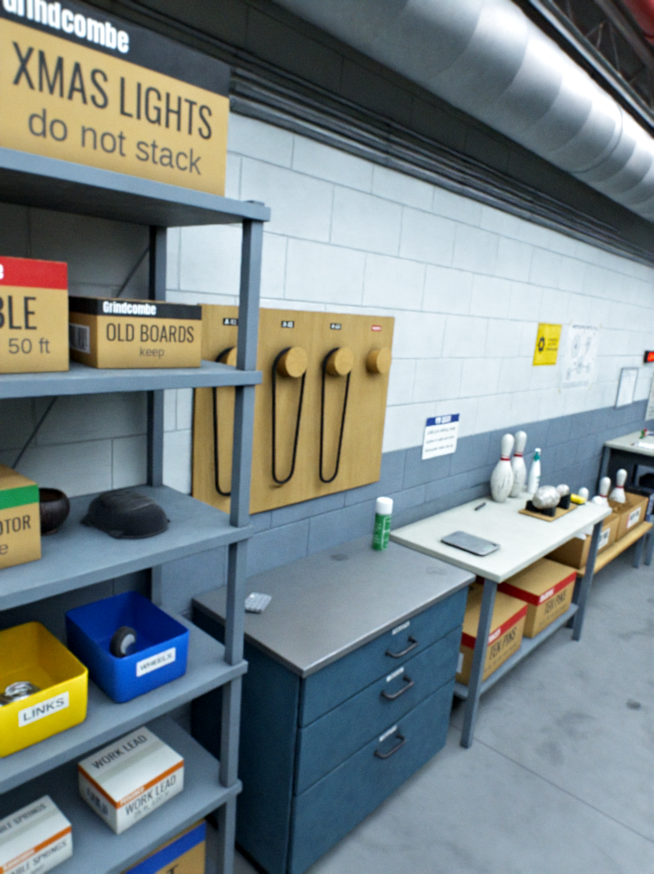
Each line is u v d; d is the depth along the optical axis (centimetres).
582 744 262.4
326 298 211.5
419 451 278.1
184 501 158.5
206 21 156.0
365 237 220.0
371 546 246.6
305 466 219.4
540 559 347.1
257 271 131.2
